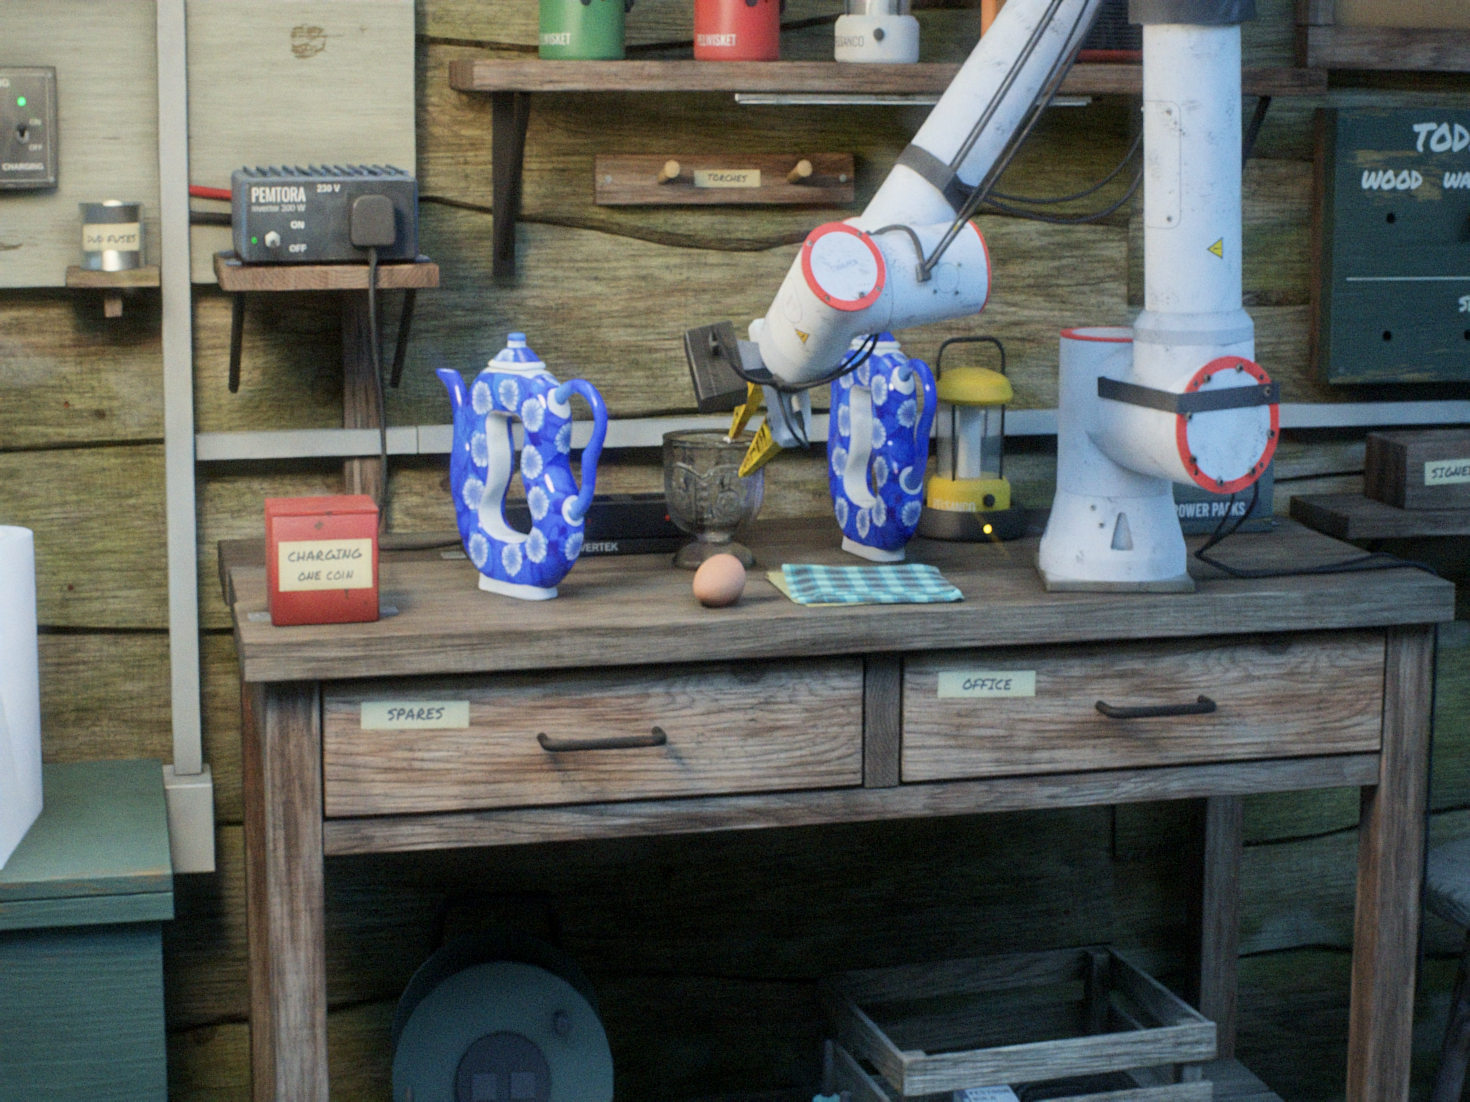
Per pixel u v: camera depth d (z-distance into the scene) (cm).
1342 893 324.7
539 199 287.6
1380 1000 268.9
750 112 292.7
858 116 295.8
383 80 277.5
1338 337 305.6
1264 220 309.6
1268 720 261.2
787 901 306.4
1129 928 317.9
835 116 295.1
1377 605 260.3
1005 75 247.3
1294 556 276.6
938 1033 297.5
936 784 254.0
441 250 286.7
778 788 249.5
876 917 309.3
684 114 290.9
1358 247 304.7
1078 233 304.7
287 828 238.3
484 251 287.9
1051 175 301.9
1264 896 322.0
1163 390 242.3
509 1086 265.7
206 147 273.9
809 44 293.7
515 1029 265.6
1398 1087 270.9
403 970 295.9
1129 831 315.6
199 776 280.0
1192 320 242.0
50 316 277.1
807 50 293.7
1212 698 259.4
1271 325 312.2
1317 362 309.1
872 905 309.0
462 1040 265.0
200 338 281.1
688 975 305.5
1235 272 243.5
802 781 249.9
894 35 278.7
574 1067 267.1
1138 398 246.2
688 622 242.9
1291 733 262.1
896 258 233.8
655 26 288.0
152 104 271.9
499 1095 265.7
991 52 248.2
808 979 308.2
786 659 248.9
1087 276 305.4
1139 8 240.0
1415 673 264.7
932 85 275.3
